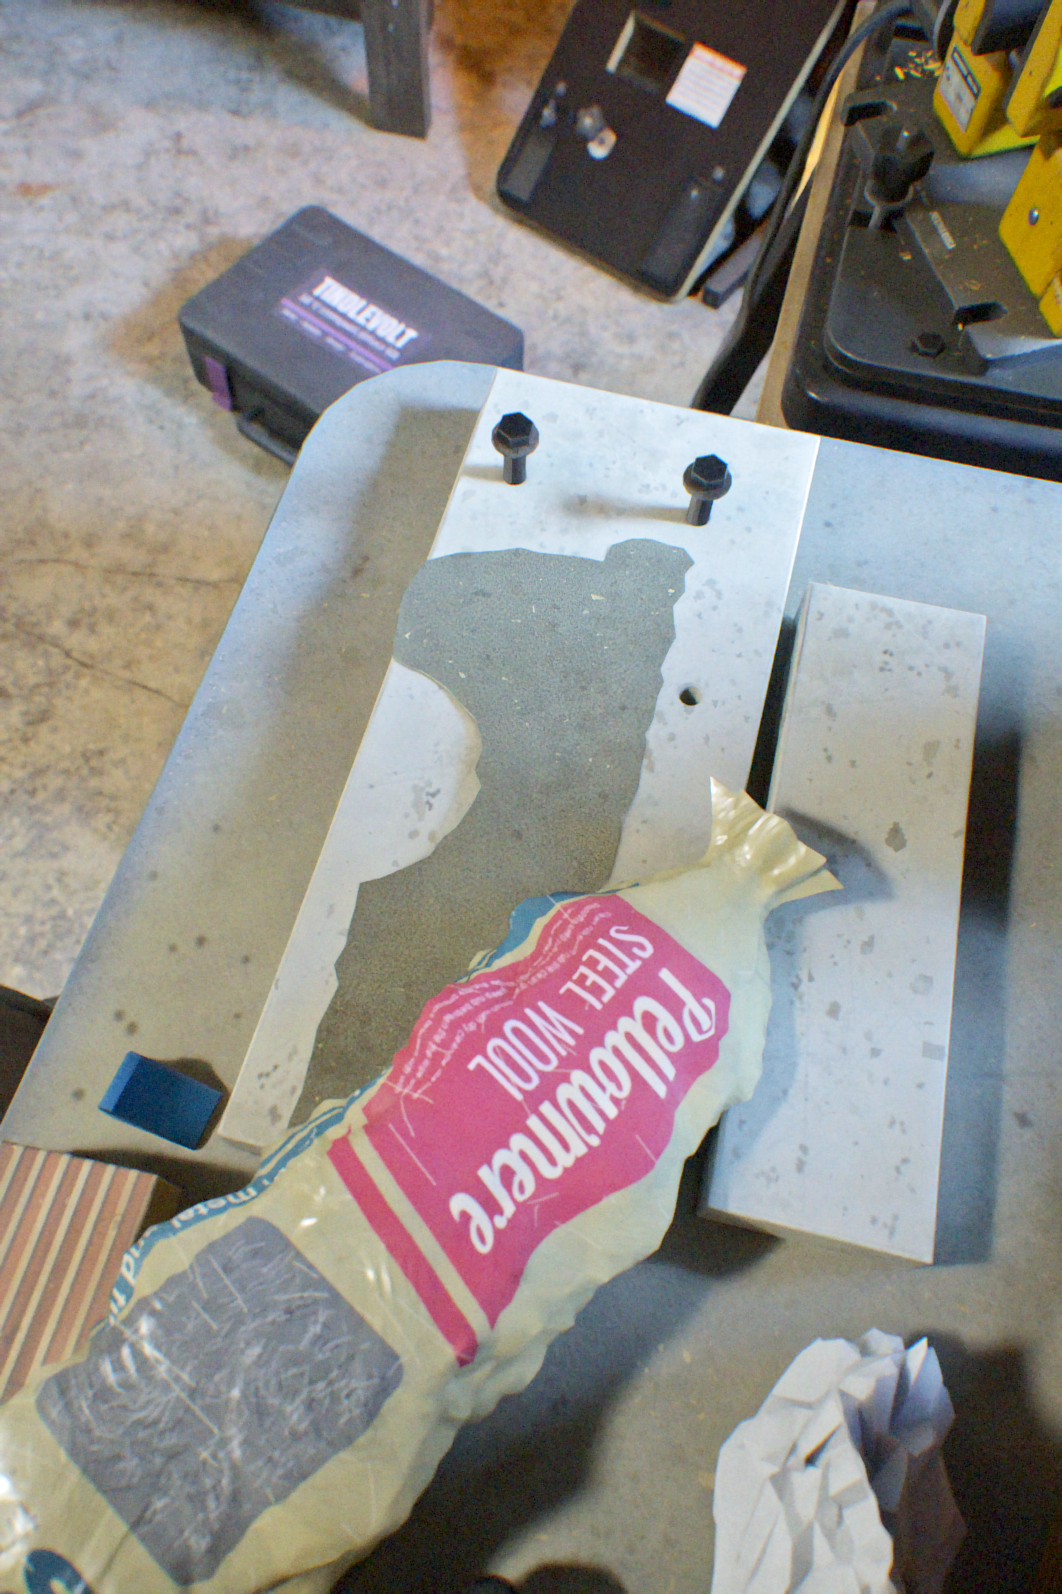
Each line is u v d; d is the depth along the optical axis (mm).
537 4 2072
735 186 1730
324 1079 369
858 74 750
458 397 517
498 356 1601
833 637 442
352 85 1980
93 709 1494
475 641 436
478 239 1850
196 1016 401
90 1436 297
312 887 396
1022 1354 365
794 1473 309
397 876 397
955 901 400
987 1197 384
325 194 1879
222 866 424
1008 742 453
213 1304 312
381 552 483
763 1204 357
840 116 679
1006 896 427
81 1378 303
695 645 439
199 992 405
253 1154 383
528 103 1975
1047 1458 355
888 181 618
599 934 365
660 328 1784
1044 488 504
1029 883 429
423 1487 308
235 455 1666
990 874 430
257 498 1636
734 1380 360
